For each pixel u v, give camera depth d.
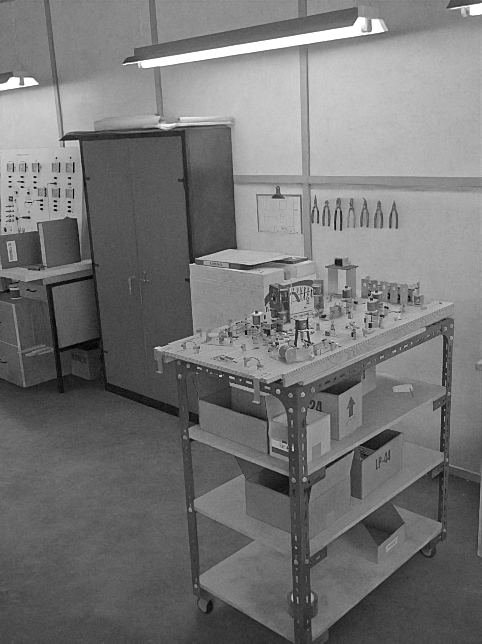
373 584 2.549
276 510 2.339
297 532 2.164
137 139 4.218
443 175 3.325
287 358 2.091
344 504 2.410
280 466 2.174
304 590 2.216
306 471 2.127
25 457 4.082
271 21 3.826
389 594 2.737
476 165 3.202
